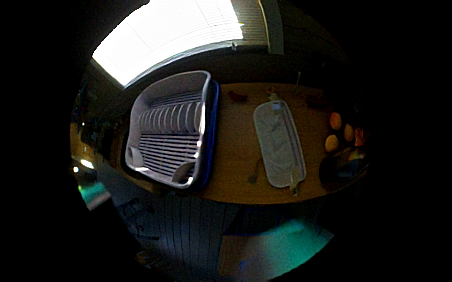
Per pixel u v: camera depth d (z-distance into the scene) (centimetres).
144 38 22.1
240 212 80.1
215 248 93.4
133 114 43.3
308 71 34.8
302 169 27.5
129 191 155.7
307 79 39.7
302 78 40.6
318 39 15.1
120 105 77.0
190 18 18.4
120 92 58.5
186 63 38.3
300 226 33.2
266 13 14.8
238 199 31.3
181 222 116.4
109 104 72.1
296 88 33.0
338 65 17.5
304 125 31.8
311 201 83.4
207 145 38.7
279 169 30.1
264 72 45.0
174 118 39.1
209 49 32.9
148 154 45.2
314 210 76.7
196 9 15.1
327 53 18.3
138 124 44.0
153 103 51.9
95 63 16.2
